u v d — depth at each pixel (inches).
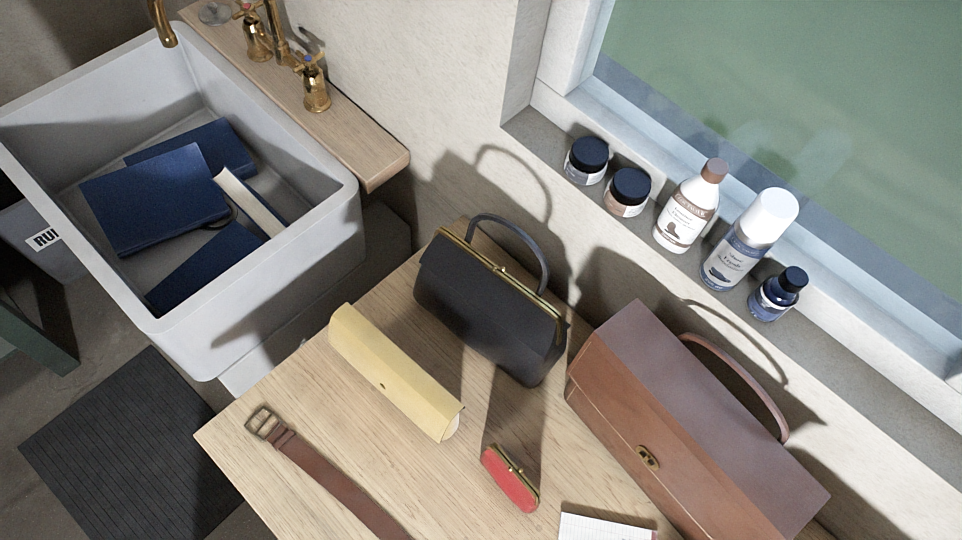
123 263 53.10
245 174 56.94
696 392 32.81
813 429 35.01
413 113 45.09
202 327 43.96
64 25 72.16
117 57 51.61
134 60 52.79
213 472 70.74
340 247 51.06
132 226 52.16
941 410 31.23
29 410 72.62
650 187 34.91
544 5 32.69
